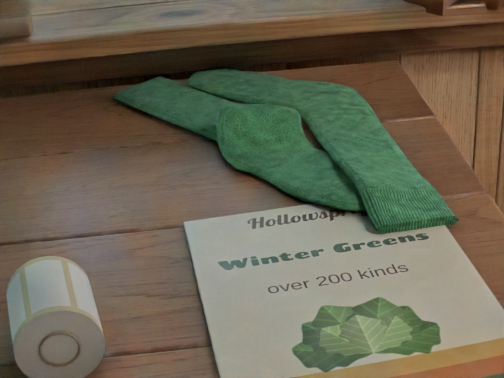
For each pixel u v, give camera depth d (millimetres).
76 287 581
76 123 925
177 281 674
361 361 580
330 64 1068
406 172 787
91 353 571
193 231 726
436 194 748
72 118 936
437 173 804
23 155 867
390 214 718
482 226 724
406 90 965
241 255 693
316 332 608
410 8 955
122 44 926
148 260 700
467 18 967
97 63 1010
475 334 598
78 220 756
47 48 916
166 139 884
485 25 1056
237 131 836
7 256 711
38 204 782
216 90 957
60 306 553
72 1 1022
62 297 563
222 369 578
